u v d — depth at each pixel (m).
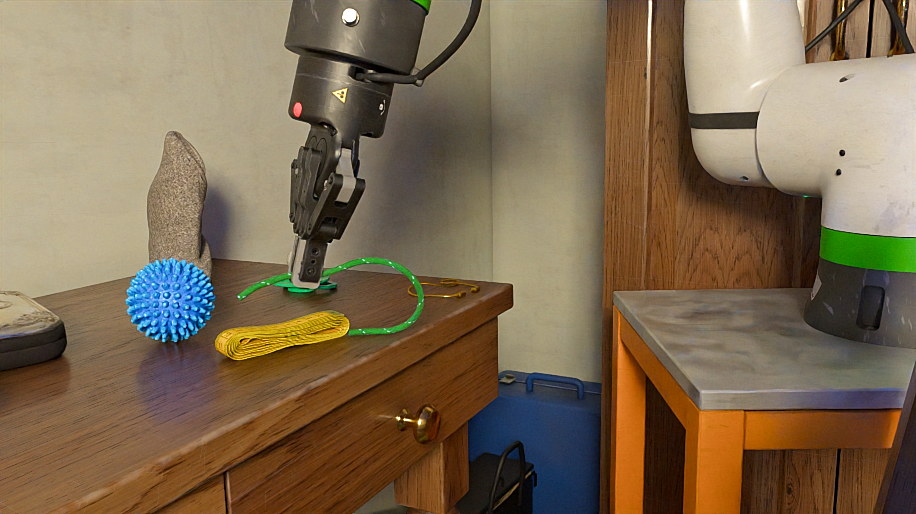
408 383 0.647
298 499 0.519
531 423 1.626
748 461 1.063
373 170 1.372
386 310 0.702
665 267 1.076
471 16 0.469
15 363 0.542
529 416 1.626
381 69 0.555
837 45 0.898
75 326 0.667
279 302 0.744
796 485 1.037
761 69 0.758
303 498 0.524
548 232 1.797
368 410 0.592
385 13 0.523
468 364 0.753
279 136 1.137
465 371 0.748
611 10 1.048
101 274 0.874
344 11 0.508
